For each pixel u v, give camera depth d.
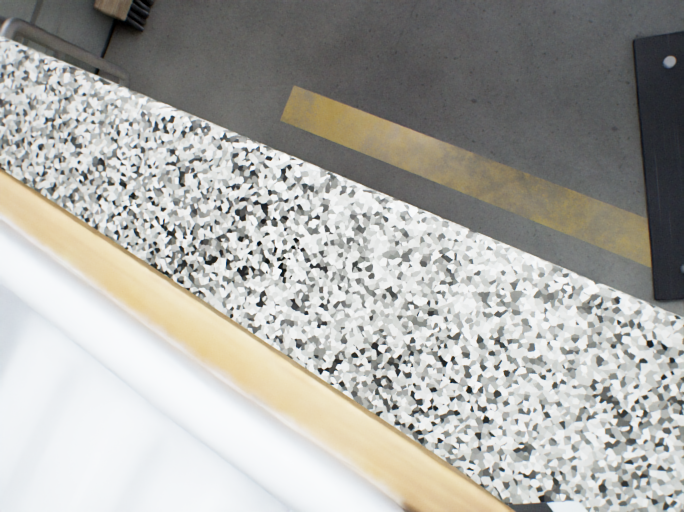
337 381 0.232
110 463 0.110
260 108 1.215
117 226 0.259
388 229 0.226
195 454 0.107
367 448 0.082
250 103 1.221
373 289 0.228
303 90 1.189
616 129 1.034
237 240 0.243
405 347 0.225
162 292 0.095
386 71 1.144
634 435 0.203
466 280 0.218
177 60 1.266
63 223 0.102
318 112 1.181
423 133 1.125
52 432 0.118
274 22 1.206
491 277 0.216
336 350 0.232
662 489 0.201
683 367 0.199
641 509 0.203
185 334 0.093
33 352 0.120
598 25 1.042
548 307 0.211
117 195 0.259
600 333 0.206
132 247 0.257
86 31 1.245
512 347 0.214
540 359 0.211
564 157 1.057
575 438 0.208
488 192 1.092
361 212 0.229
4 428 0.120
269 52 1.209
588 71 1.046
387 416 0.226
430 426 0.222
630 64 1.028
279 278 0.238
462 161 1.105
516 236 1.079
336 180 0.232
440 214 1.116
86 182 0.263
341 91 1.168
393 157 1.140
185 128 0.250
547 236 1.065
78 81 0.264
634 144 1.027
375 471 0.081
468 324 0.218
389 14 1.142
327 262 0.233
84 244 0.100
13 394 0.122
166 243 0.252
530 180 1.073
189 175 0.249
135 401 0.112
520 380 0.213
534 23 1.071
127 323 0.085
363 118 1.156
